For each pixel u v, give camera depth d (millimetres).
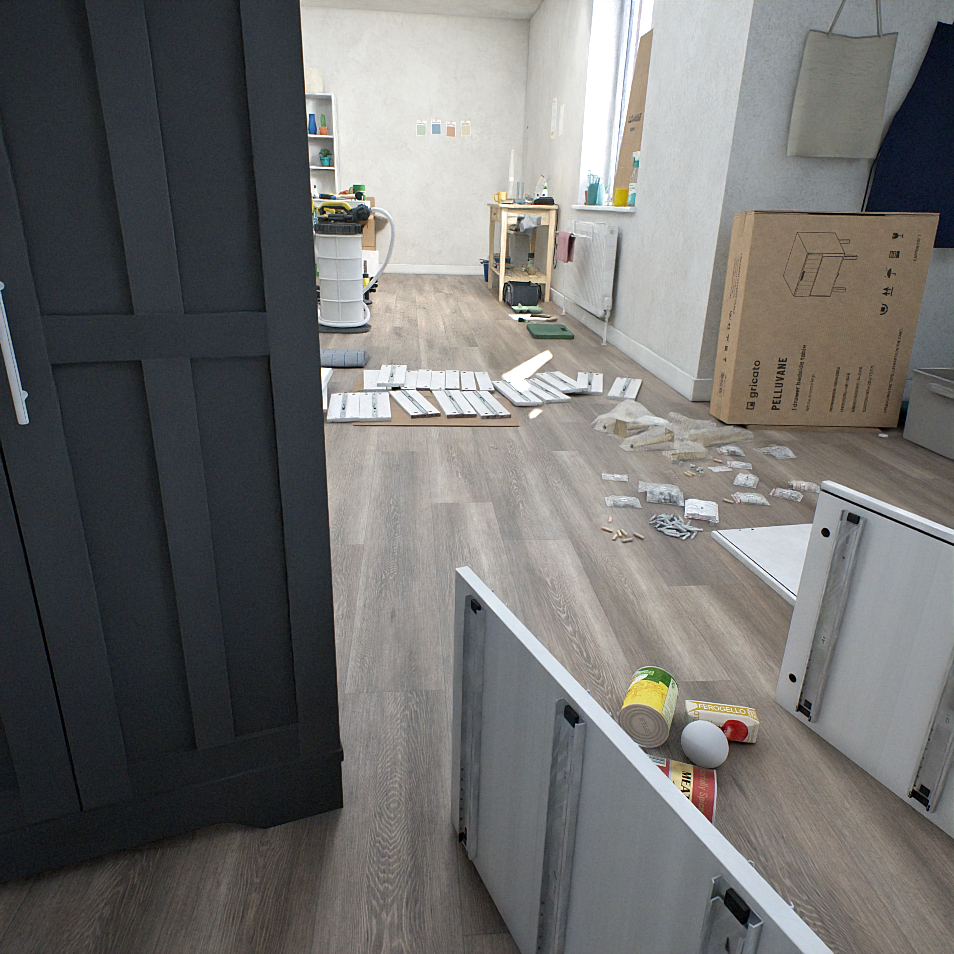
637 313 3708
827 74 2517
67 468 681
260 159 648
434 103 7099
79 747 785
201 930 792
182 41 604
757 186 2695
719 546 1711
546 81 6117
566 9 5344
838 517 1023
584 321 4763
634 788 532
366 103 7046
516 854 752
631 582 1535
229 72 623
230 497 755
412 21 6832
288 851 886
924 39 2566
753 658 1291
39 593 712
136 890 835
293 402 736
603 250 4013
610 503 1937
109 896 827
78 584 723
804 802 984
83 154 607
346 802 959
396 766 1021
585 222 4443
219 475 743
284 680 858
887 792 1006
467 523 1791
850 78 2535
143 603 762
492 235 6358
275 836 906
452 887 846
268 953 770
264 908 817
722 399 2665
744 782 1013
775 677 1241
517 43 6977
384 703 1146
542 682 644
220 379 709
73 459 687
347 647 1285
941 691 912
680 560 1637
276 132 645
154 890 835
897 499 2023
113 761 806
